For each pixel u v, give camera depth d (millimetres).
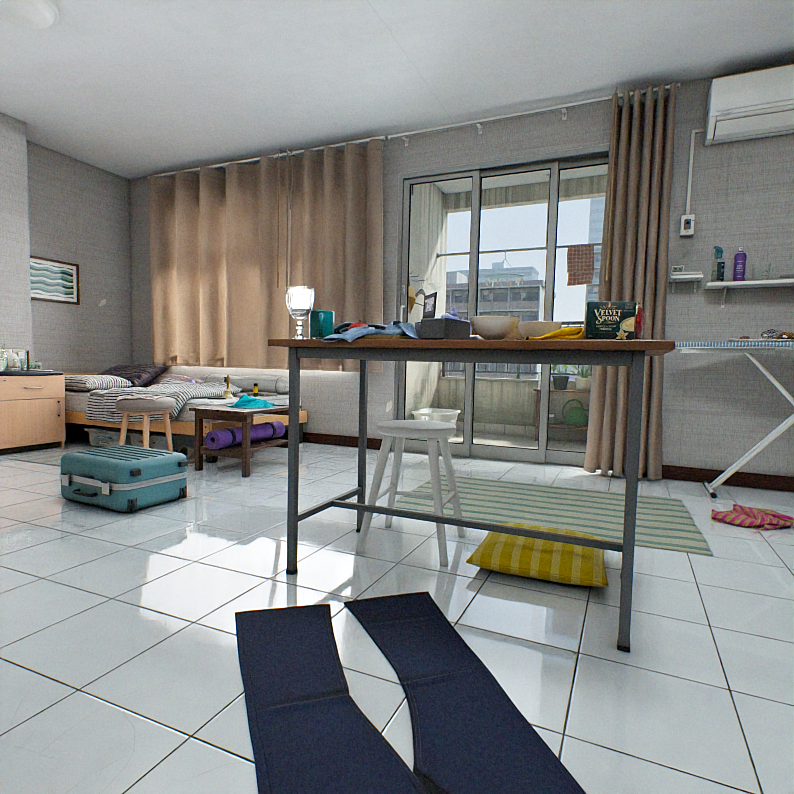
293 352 1589
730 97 2834
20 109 3646
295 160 4090
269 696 1035
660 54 2823
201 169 4361
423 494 2036
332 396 4193
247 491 2654
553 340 1241
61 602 1421
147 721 966
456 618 1378
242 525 2108
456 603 1465
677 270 3106
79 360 4632
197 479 2893
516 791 822
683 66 2930
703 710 1037
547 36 2686
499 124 3541
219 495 2563
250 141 4047
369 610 1400
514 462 3618
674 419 3195
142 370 4352
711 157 3052
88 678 1091
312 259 4042
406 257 3893
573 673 1147
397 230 3890
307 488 2745
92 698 1028
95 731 939
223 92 3323
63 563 1687
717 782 859
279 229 4201
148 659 1162
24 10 2490
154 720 969
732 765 897
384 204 3921
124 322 5019
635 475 1211
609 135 3267
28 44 2886
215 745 909
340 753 892
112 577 1587
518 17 2546
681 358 3163
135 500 2226
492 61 2912
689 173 3089
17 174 3814
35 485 2683
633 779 859
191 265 4570
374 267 3797
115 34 2768
